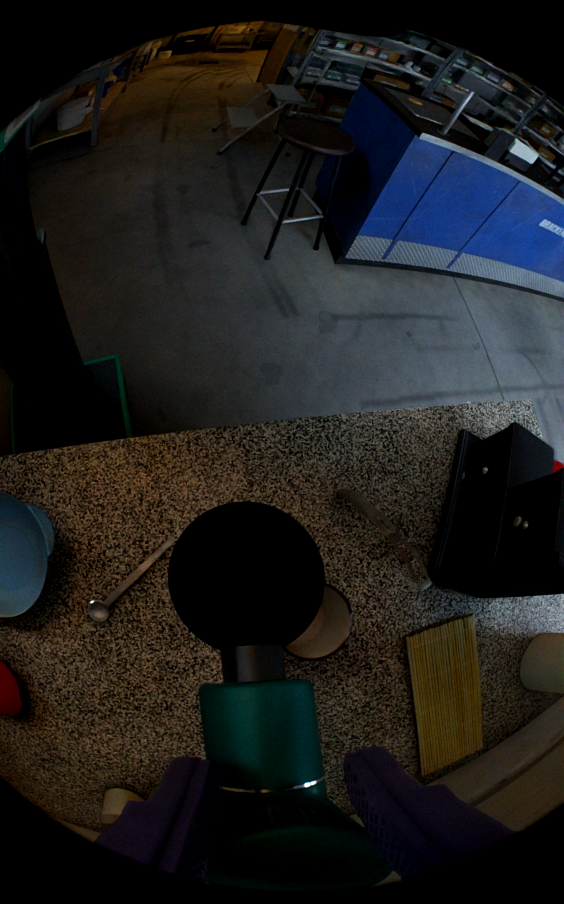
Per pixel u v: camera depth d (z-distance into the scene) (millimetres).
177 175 1795
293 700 105
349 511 516
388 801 52
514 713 486
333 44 1461
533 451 483
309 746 99
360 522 515
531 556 346
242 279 1666
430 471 565
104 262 1522
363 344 1723
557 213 1407
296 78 1648
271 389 1545
